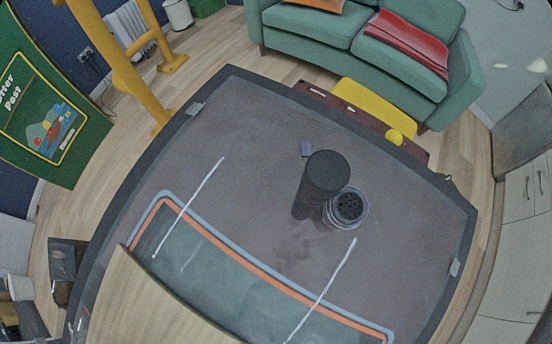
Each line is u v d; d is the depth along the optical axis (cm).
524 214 44.3
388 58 68.0
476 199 84.0
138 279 20.8
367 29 69.0
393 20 70.9
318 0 72.0
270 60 122.8
